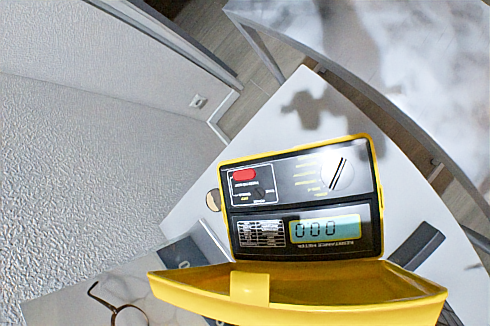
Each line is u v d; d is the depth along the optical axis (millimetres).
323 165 188
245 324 81
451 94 166
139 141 604
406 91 201
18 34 264
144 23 530
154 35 679
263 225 217
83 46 443
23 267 152
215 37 1387
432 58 176
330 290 132
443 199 692
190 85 934
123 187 421
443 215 170
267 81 1185
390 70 210
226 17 1342
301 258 199
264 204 222
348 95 956
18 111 289
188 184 630
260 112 299
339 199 183
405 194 199
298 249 194
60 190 285
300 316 69
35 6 252
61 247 221
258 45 480
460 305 133
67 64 444
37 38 315
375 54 218
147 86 760
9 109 268
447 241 163
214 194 329
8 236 158
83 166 368
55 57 397
